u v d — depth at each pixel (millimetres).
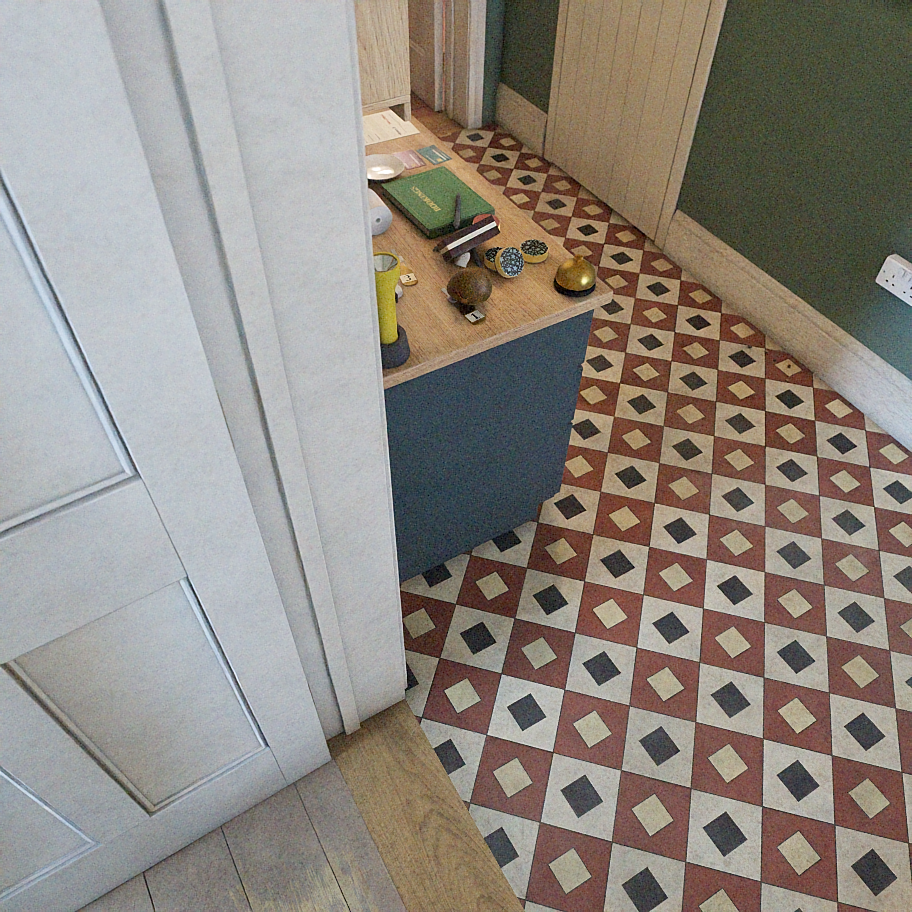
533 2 3072
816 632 1900
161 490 871
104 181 612
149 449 822
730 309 2724
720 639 1886
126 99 581
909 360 2209
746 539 2081
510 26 3267
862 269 2232
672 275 2850
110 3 573
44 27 521
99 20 536
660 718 1755
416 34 3571
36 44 525
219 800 1501
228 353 855
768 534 2093
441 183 1773
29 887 1312
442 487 1759
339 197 793
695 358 2553
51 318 677
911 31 1853
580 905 1505
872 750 1708
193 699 1227
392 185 1765
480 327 1478
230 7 618
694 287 2804
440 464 1693
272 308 844
